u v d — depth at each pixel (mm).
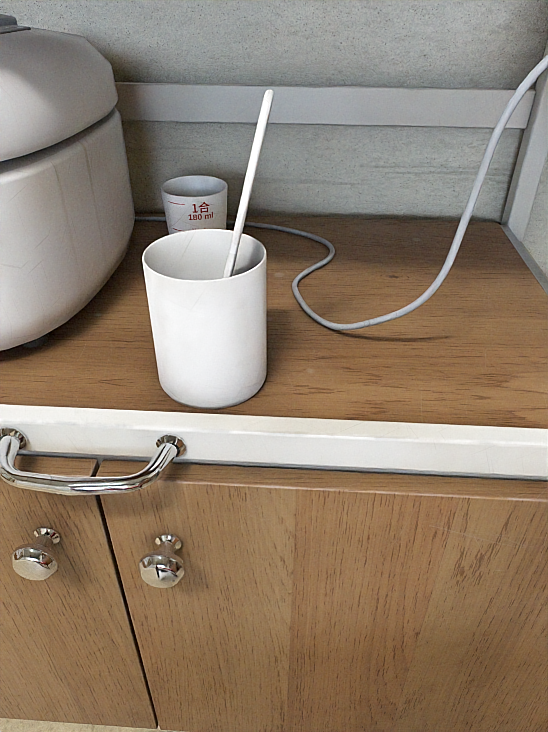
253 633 535
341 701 605
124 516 445
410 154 747
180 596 506
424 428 405
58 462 433
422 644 528
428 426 407
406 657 544
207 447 413
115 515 445
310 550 456
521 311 548
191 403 424
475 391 447
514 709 591
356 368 471
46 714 671
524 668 542
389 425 407
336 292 578
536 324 529
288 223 727
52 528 459
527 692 569
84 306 517
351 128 733
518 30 658
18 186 404
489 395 443
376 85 702
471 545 439
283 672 576
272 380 457
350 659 552
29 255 430
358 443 401
